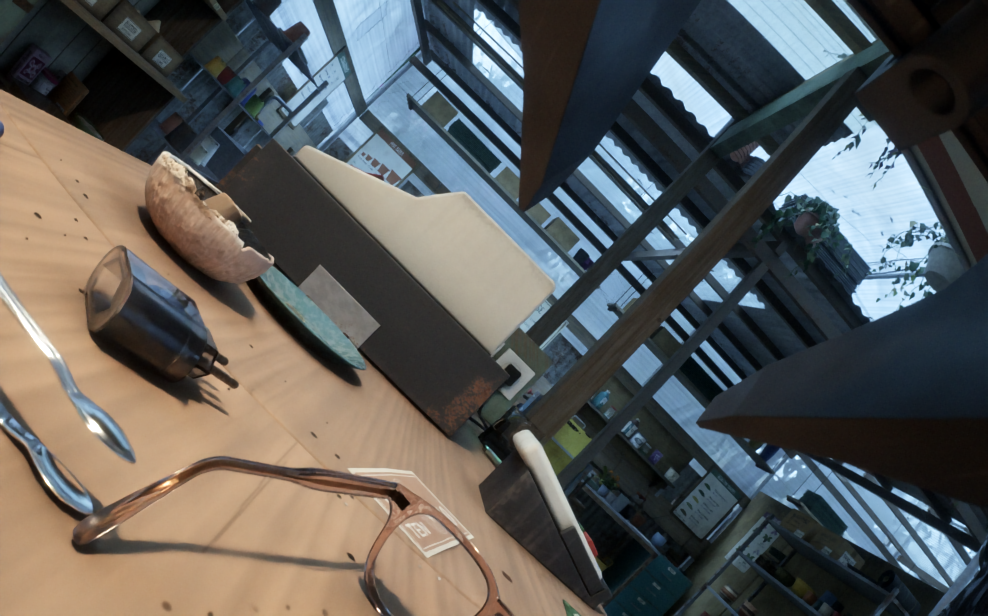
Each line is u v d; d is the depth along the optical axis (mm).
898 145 83
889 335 115
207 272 443
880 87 77
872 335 120
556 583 598
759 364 5719
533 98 116
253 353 417
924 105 71
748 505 6676
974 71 59
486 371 820
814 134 1642
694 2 117
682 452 6634
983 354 87
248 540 218
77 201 342
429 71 6346
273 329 521
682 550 6772
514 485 619
